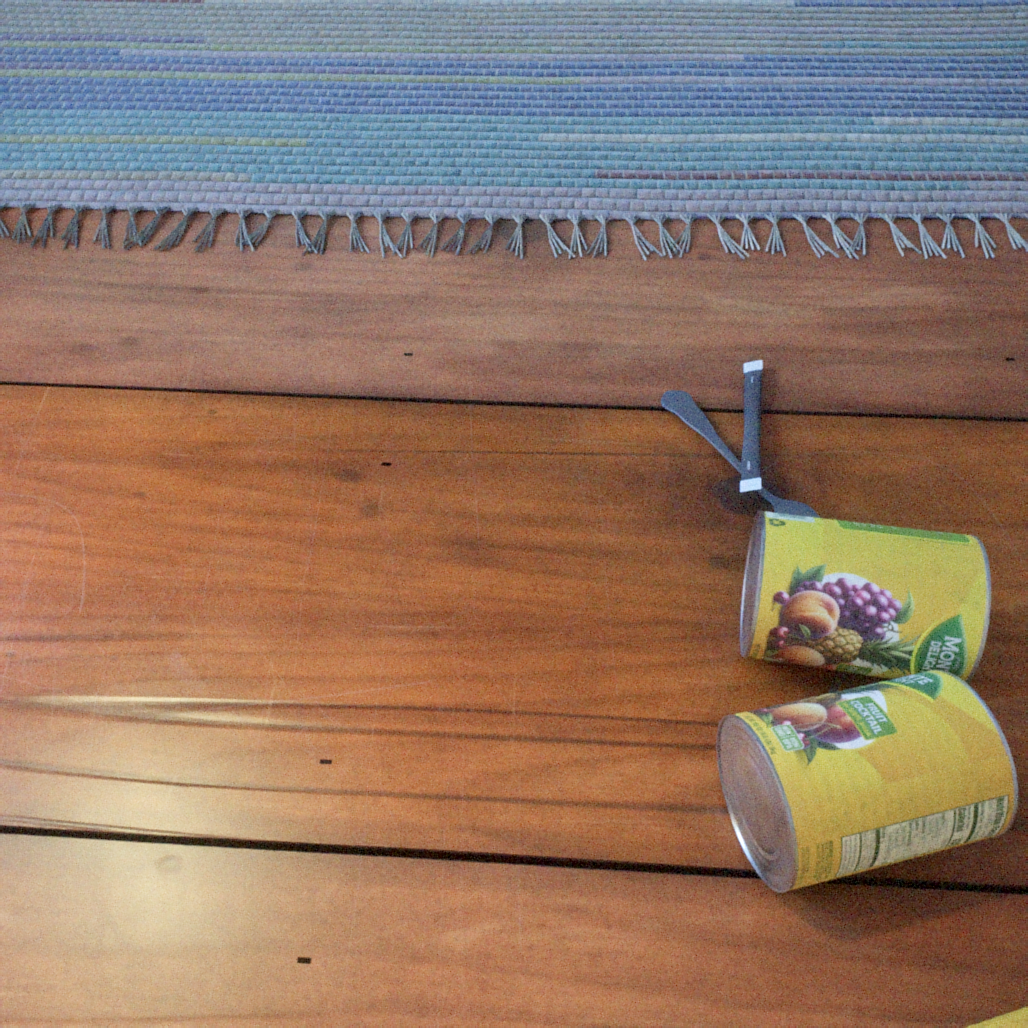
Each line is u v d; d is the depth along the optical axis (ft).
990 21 2.766
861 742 1.289
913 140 2.447
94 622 1.690
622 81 2.618
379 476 1.871
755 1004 1.331
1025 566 1.734
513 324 2.111
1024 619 1.672
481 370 2.032
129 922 1.402
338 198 2.351
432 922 1.397
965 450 1.889
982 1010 1.325
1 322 2.128
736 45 2.715
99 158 2.446
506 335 2.092
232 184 2.379
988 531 1.779
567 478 1.862
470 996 1.341
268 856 1.454
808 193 2.330
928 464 1.871
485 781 1.515
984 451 1.887
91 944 1.385
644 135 2.476
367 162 2.428
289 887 1.428
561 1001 1.336
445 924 1.395
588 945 1.377
